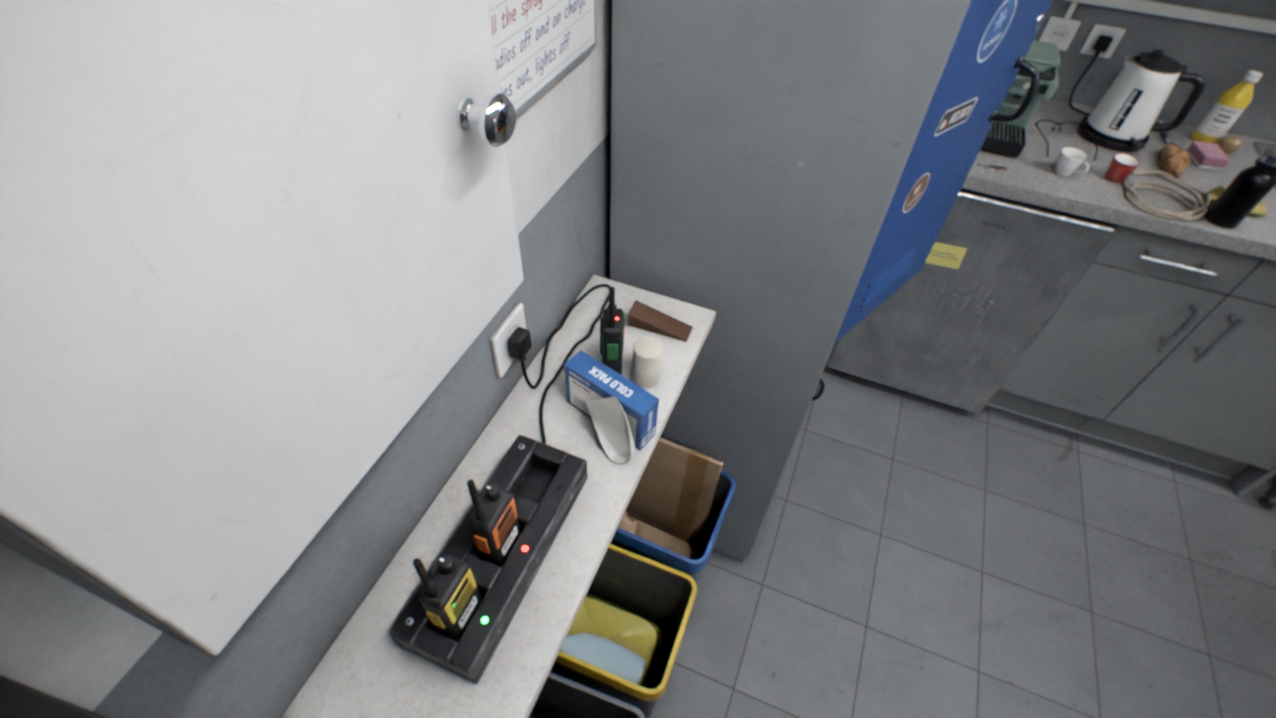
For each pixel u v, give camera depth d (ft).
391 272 1.299
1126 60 5.593
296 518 1.259
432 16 1.178
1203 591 6.105
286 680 2.246
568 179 3.174
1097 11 5.965
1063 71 6.393
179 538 1.007
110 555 0.903
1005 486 6.817
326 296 1.146
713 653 5.563
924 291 6.442
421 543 2.731
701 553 5.850
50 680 1.410
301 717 2.274
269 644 2.093
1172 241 5.339
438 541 2.740
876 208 3.071
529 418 3.197
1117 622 5.873
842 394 7.599
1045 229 5.548
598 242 3.877
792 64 2.760
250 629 1.982
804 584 6.010
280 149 0.958
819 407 7.453
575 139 3.110
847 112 2.810
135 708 1.655
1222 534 6.523
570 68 2.730
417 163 1.269
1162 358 6.091
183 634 1.080
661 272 3.908
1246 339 5.662
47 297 0.727
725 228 3.495
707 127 3.120
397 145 1.198
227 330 0.970
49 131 0.680
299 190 1.015
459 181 1.425
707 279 3.802
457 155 1.387
